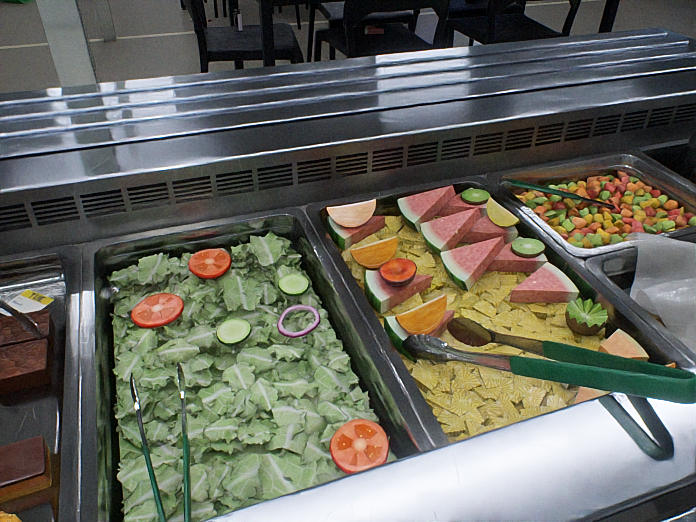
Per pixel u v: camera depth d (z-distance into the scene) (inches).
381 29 108.85
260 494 22.44
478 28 112.88
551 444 18.25
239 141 35.12
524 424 18.84
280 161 34.66
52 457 23.60
